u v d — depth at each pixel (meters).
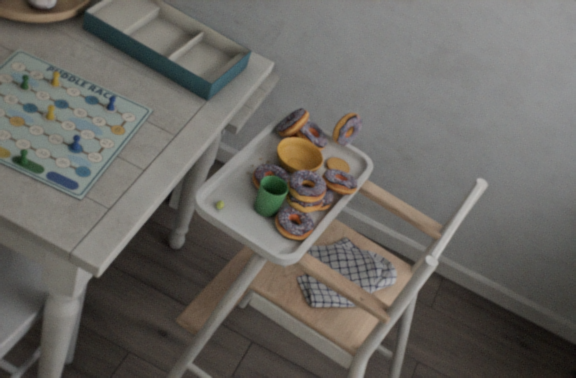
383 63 2.751
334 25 2.739
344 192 2.073
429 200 2.985
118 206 1.877
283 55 2.873
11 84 2.043
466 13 2.555
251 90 2.300
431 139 2.844
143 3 2.367
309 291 2.096
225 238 2.958
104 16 2.277
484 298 3.113
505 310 3.101
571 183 2.743
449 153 2.848
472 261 3.065
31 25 2.220
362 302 1.922
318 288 2.114
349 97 2.870
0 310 1.976
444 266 3.106
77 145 1.948
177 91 2.206
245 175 2.082
